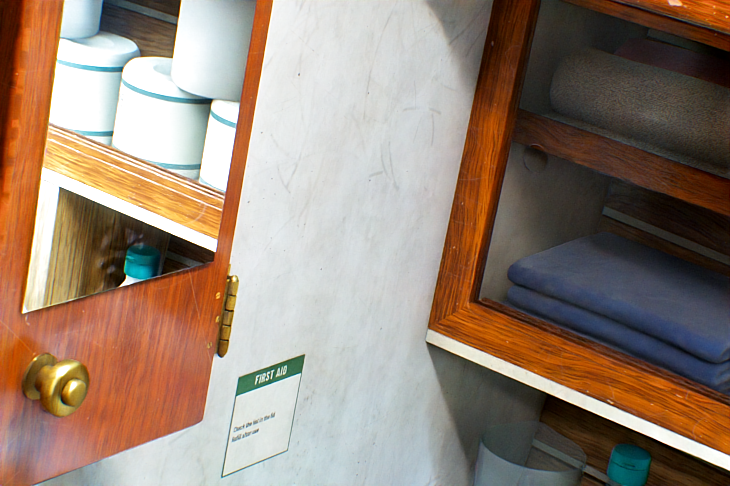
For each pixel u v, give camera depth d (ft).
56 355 3.734
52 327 3.697
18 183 3.493
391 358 5.678
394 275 5.541
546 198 6.140
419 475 6.050
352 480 5.723
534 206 6.092
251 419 5.179
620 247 6.110
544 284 5.764
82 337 3.779
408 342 5.728
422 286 5.689
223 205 4.010
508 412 6.410
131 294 3.859
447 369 5.976
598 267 5.889
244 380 5.093
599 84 5.674
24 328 3.634
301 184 5.017
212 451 5.083
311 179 5.047
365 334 5.516
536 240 6.177
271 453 5.314
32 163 3.506
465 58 5.472
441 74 5.396
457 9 5.354
